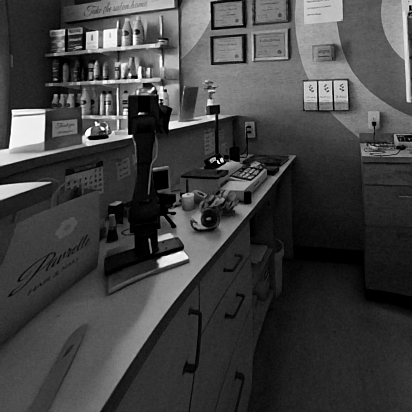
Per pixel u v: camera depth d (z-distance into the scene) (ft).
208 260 2.550
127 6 7.946
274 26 7.142
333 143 6.694
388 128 6.415
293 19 7.030
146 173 2.722
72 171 2.997
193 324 2.395
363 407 3.983
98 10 8.204
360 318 4.890
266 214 4.403
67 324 2.054
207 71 7.548
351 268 6.274
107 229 3.163
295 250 6.810
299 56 6.961
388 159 5.077
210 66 7.532
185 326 2.287
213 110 5.120
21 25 7.898
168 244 2.706
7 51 7.250
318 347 4.433
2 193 1.672
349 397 4.024
